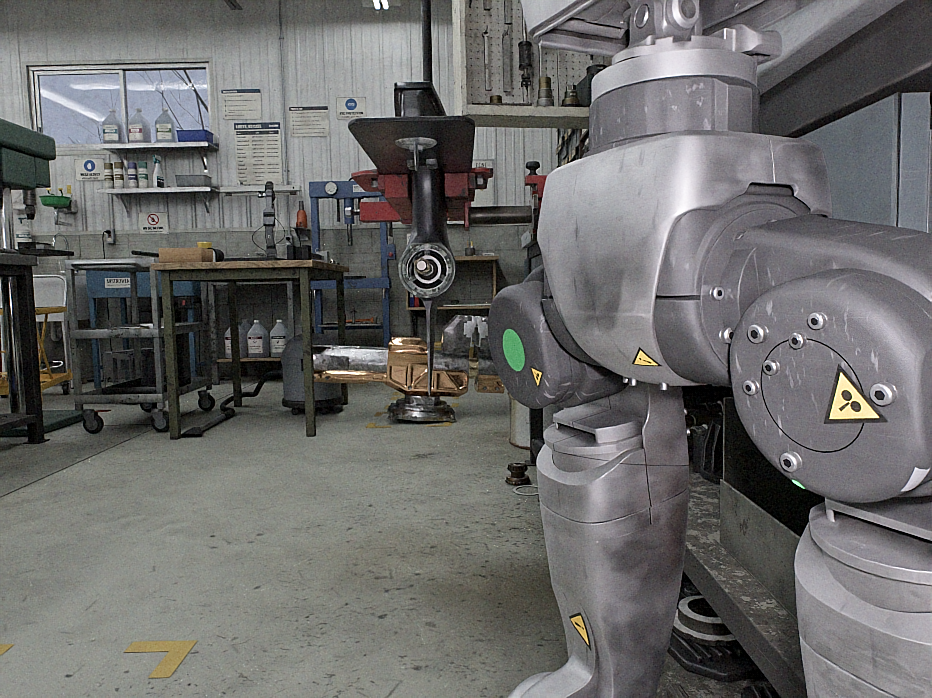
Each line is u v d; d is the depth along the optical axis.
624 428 0.463
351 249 5.612
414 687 1.182
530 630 1.369
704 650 1.050
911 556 0.266
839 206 0.446
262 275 3.194
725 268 0.301
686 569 0.767
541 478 0.503
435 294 1.343
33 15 5.465
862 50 0.410
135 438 3.298
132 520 2.094
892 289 0.234
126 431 3.474
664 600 0.489
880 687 0.268
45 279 5.018
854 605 0.280
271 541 1.891
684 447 0.480
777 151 0.309
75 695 1.180
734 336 0.283
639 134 0.331
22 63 5.489
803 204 0.324
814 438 0.257
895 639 0.261
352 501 2.236
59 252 3.640
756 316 0.269
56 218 5.385
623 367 0.353
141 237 5.603
